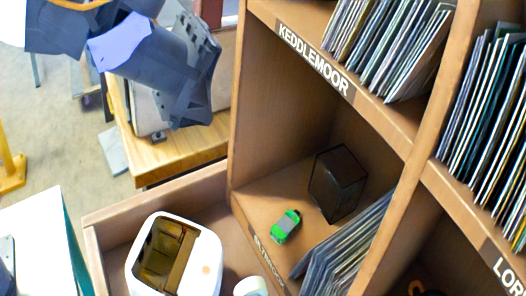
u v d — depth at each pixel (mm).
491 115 186
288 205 599
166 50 326
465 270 445
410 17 226
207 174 585
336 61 315
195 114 426
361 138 631
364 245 437
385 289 441
